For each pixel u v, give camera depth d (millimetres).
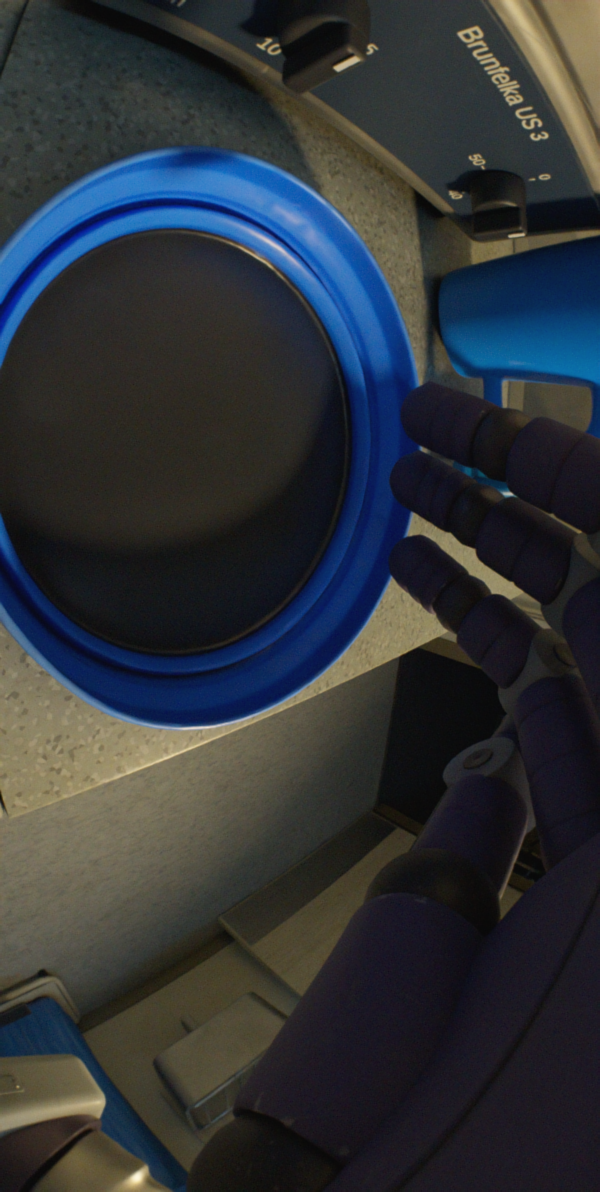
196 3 67
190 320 134
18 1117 225
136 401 129
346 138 160
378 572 203
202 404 145
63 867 1110
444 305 226
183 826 1424
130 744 161
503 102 102
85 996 1235
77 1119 267
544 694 85
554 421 74
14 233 69
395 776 2568
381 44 84
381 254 197
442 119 119
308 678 175
